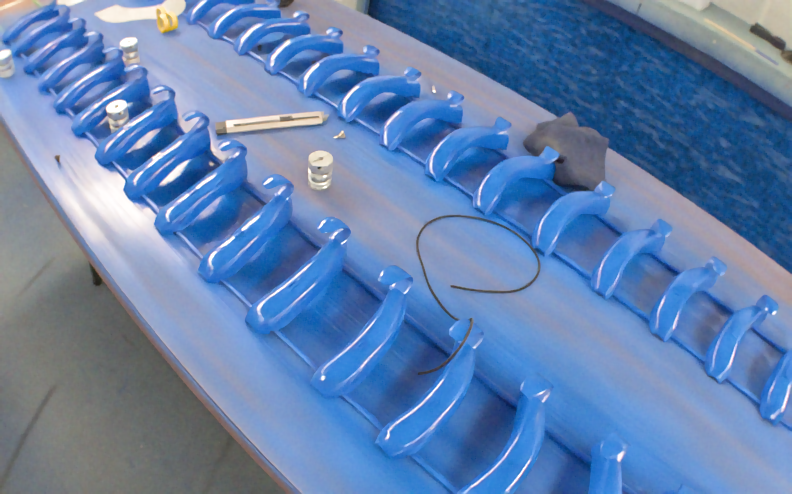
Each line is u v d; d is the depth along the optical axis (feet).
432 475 1.732
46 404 4.071
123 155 2.621
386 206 2.595
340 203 2.570
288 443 1.762
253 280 2.205
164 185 2.509
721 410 2.021
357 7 6.491
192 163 2.637
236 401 1.838
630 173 3.064
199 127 2.628
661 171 5.040
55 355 4.404
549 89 5.494
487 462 1.799
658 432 1.932
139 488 3.770
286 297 2.021
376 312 2.009
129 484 3.774
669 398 2.044
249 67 3.309
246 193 2.539
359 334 1.938
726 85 4.155
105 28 3.550
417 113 2.922
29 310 4.661
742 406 2.041
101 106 2.680
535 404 1.822
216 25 3.507
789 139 3.939
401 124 2.876
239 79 3.202
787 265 4.449
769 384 2.033
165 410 4.265
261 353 1.984
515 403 1.944
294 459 1.726
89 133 2.675
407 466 1.760
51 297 4.808
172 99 2.763
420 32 6.265
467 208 2.658
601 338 2.220
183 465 3.972
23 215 5.453
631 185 2.984
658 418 1.976
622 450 1.654
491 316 2.234
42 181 2.448
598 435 1.907
